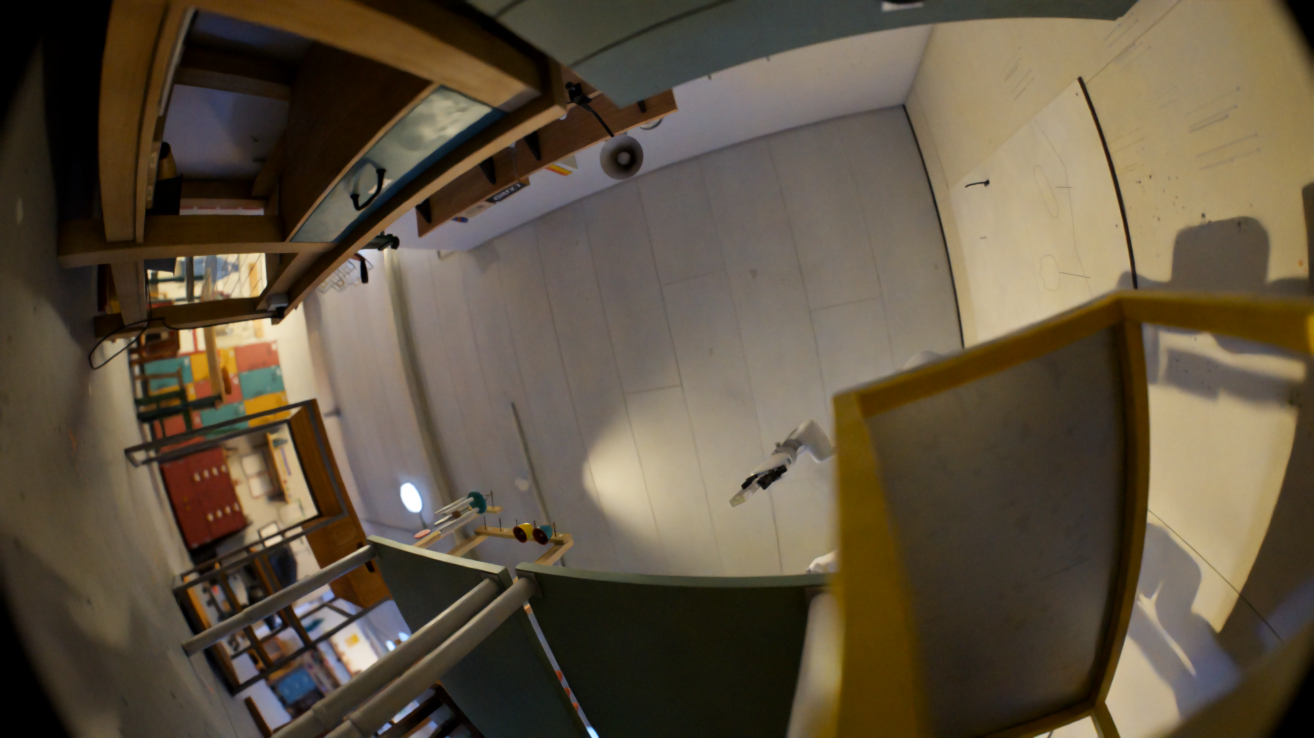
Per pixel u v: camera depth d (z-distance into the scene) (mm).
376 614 5284
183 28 128
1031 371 401
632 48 452
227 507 2398
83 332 302
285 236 653
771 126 1982
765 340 2290
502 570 873
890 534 181
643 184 2396
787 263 2179
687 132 1910
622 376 2646
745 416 2398
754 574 2537
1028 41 582
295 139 610
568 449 2900
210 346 1835
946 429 454
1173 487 399
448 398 3316
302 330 3910
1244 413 218
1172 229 356
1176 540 362
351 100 505
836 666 115
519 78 493
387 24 287
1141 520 315
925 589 486
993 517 439
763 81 1491
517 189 1704
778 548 2450
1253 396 198
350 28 264
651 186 2380
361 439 4126
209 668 545
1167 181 334
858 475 262
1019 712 427
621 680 845
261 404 3067
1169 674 253
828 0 380
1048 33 493
